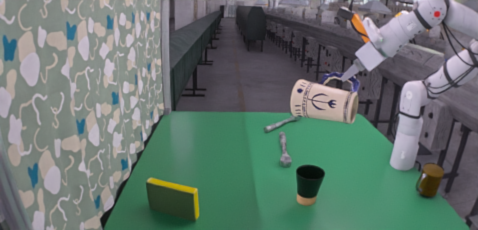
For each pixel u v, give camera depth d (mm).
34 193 415
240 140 1239
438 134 1801
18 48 382
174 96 2150
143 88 1156
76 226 566
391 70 2556
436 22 572
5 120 345
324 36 4561
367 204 823
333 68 4079
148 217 757
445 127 1786
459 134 3254
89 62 662
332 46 4211
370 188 903
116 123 857
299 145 1206
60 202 517
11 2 342
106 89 791
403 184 913
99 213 727
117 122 861
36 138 449
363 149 1171
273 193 891
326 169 1026
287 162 1032
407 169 998
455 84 731
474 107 1447
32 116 436
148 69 1266
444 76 801
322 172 830
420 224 708
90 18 650
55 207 499
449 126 1785
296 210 811
